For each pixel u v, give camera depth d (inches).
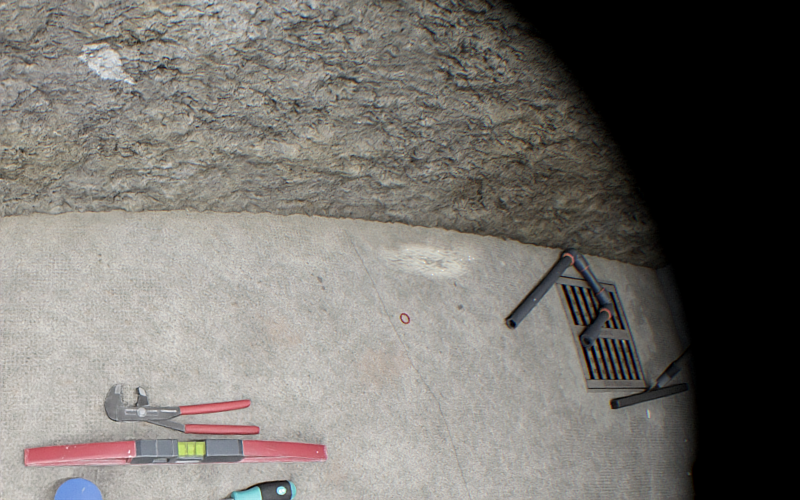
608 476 36.85
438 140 31.14
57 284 38.68
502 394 38.04
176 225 40.03
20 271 38.85
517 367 38.65
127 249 39.44
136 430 36.56
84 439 36.36
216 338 38.10
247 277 39.24
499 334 39.24
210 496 35.76
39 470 35.87
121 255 39.31
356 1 21.10
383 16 21.69
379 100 28.21
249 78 27.46
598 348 40.24
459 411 37.56
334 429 36.93
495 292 40.15
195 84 28.28
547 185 33.61
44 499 35.49
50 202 39.02
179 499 35.67
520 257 41.25
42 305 38.30
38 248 39.29
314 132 31.55
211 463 36.12
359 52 24.21
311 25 22.75
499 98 26.10
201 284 38.98
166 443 34.07
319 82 27.15
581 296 41.47
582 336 39.17
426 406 37.54
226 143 32.99
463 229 40.87
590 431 37.70
